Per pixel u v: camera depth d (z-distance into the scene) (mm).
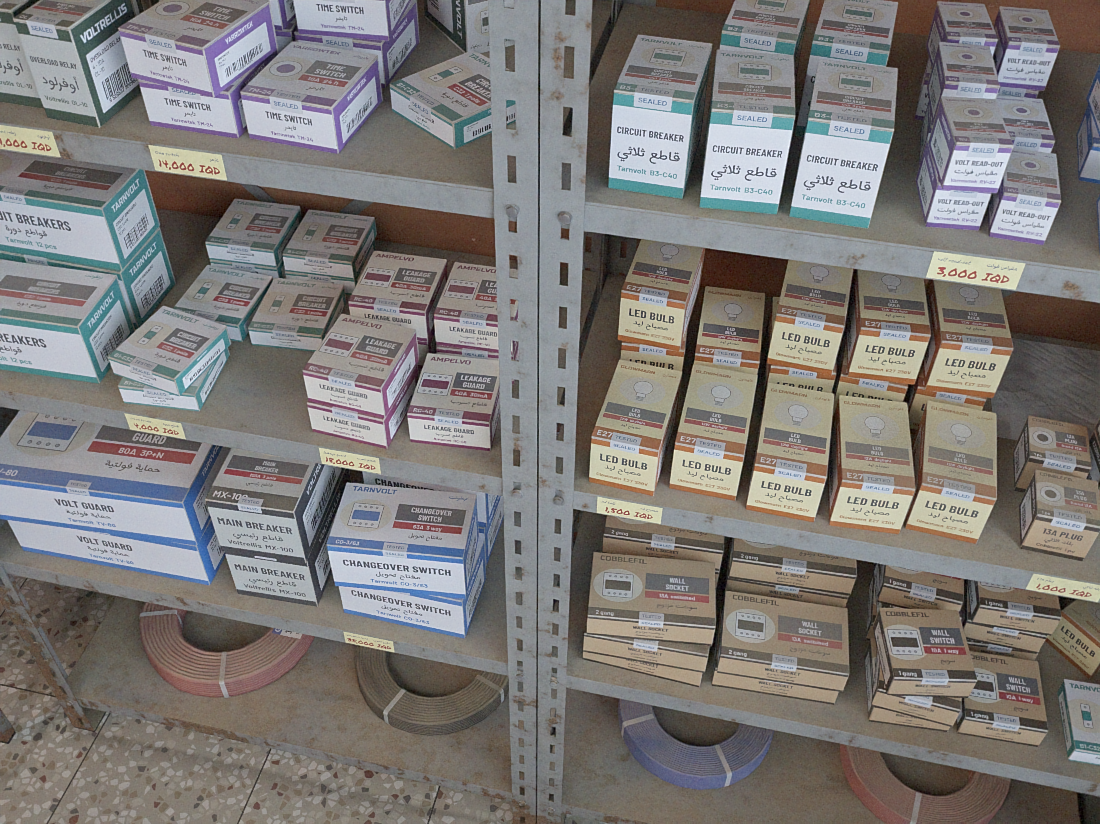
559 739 1542
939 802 1649
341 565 1389
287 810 1790
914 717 1363
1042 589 1114
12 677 1961
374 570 1389
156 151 979
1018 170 876
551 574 1278
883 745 1376
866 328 1148
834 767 1733
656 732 1727
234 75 957
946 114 856
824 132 842
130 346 1247
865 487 1092
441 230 1470
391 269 1294
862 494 1100
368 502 1411
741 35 938
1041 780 1352
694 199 918
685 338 1242
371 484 1489
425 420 1193
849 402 1170
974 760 1354
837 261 900
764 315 1384
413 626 1477
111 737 1880
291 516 1359
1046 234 868
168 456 1456
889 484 1086
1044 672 1438
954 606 1379
